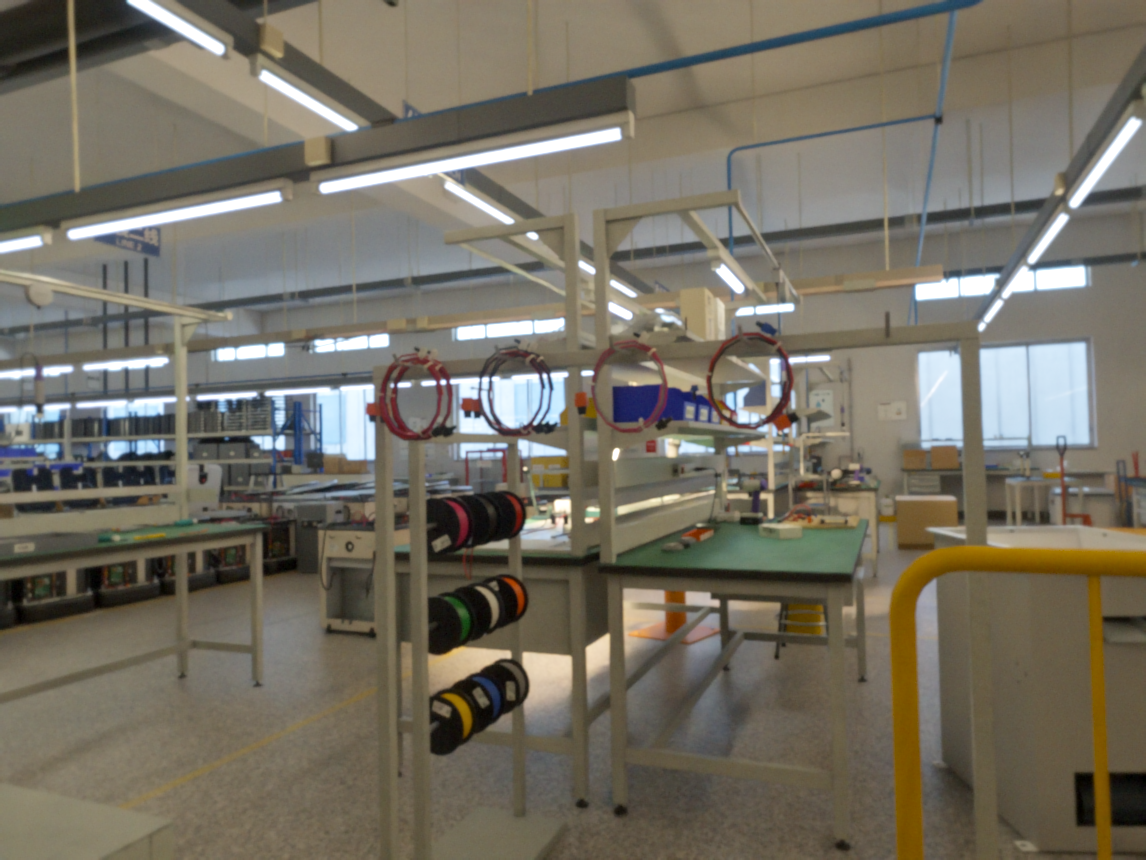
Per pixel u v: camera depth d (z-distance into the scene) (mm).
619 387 2498
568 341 2507
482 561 2600
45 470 10345
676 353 1474
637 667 3356
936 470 11514
